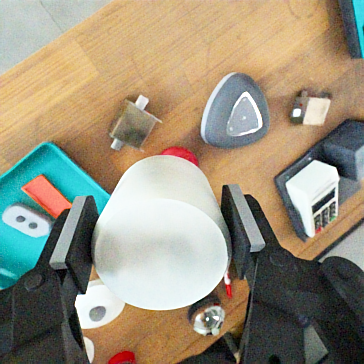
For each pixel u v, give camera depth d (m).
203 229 0.095
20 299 0.070
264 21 0.363
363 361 0.072
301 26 0.388
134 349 0.528
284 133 0.457
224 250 0.099
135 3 0.295
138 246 0.098
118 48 0.306
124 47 0.308
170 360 0.591
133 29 0.304
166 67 0.336
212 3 0.327
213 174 0.432
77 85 0.304
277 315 0.060
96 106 0.321
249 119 0.375
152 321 0.516
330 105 0.474
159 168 0.118
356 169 0.458
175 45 0.329
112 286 0.103
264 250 0.081
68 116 0.313
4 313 0.072
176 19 0.318
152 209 0.092
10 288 0.078
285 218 0.551
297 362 0.052
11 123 0.293
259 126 0.387
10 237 0.339
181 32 0.326
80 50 0.292
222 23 0.341
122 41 0.305
